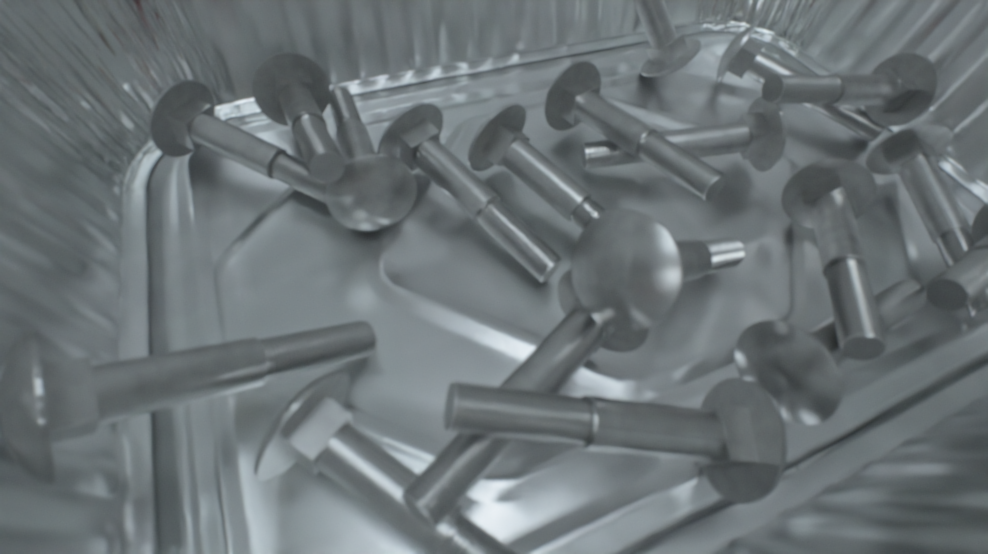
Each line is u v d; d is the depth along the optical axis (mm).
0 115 116
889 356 133
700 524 105
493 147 152
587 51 218
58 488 89
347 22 179
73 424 76
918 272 153
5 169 108
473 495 106
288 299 133
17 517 79
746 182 173
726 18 240
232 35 169
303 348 106
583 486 109
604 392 123
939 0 183
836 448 117
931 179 154
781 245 155
